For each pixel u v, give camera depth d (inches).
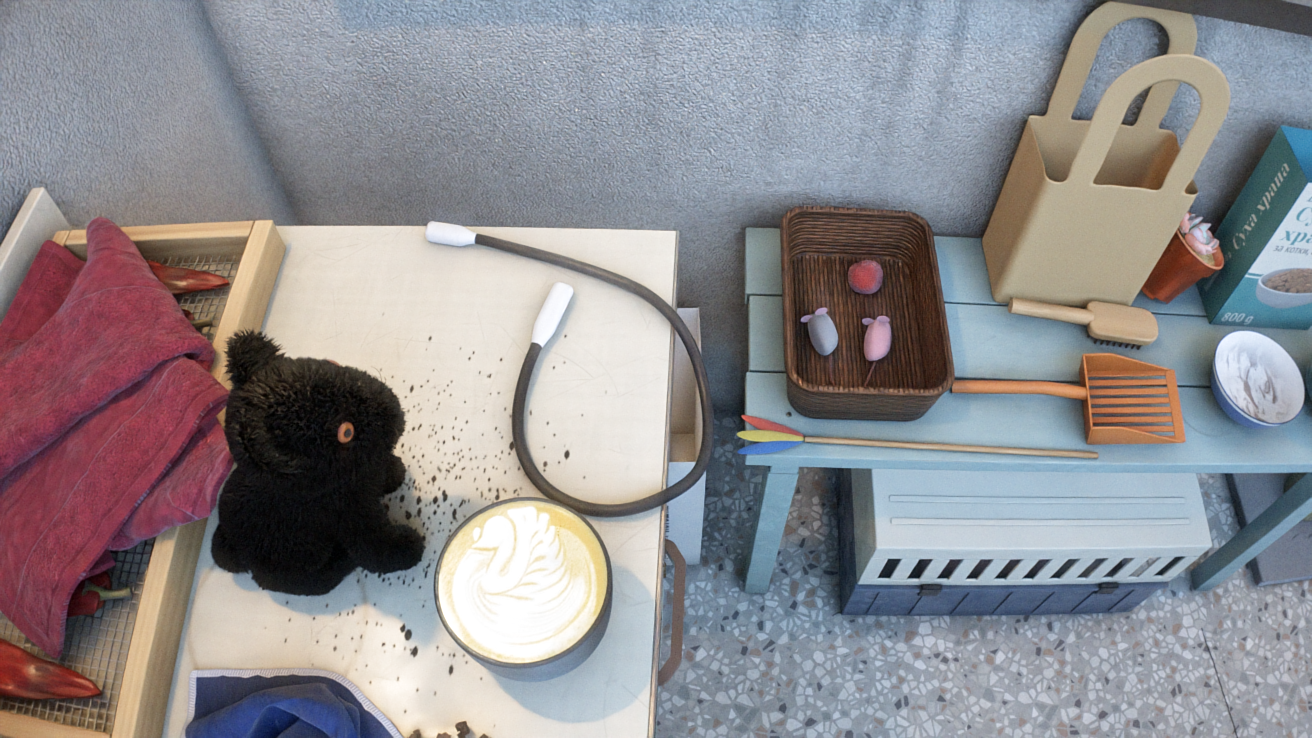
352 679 17.50
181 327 20.01
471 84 36.43
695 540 48.60
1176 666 46.84
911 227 39.04
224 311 21.29
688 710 47.09
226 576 18.72
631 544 19.09
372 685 17.44
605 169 40.28
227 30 34.04
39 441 18.26
